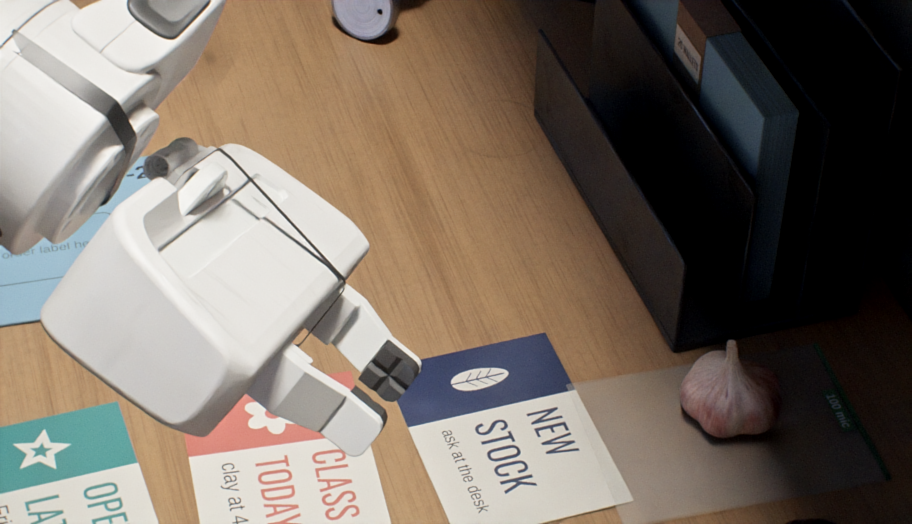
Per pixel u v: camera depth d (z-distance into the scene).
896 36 1.245
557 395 1.234
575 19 1.520
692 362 1.259
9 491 1.172
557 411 1.224
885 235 1.307
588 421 1.218
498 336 1.273
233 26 1.506
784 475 1.192
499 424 1.216
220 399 0.726
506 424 1.216
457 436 1.209
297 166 1.390
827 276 1.306
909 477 1.193
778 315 1.279
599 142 1.316
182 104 1.437
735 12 1.277
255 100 1.442
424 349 1.263
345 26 1.496
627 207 1.290
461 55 1.485
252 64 1.473
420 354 1.260
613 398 1.235
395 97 1.447
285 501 1.170
